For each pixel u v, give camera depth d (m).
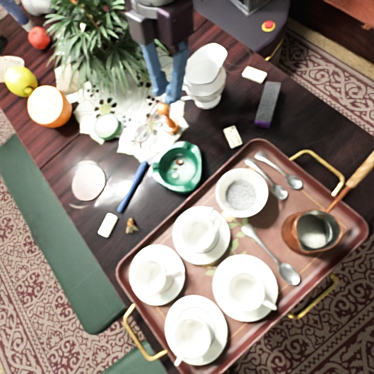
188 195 0.519
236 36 0.993
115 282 0.508
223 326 0.425
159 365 0.609
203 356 0.422
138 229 0.526
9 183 0.874
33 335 1.143
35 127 0.671
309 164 0.478
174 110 0.580
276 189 0.475
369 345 0.849
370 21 0.927
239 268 0.448
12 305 1.207
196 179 0.489
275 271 0.441
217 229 0.474
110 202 0.559
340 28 1.076
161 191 0.536
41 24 0.776
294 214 0.440
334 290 0.913
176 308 0.452
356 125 0.476
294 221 0.407
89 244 0.544
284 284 0.432
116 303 0.676
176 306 0.452
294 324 0.915
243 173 0.458
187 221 0.444
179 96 0.451
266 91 0.511
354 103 1.070
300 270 0.432
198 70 0.535
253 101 0.539
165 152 0.521
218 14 1.042
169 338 0.440
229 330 0.434
